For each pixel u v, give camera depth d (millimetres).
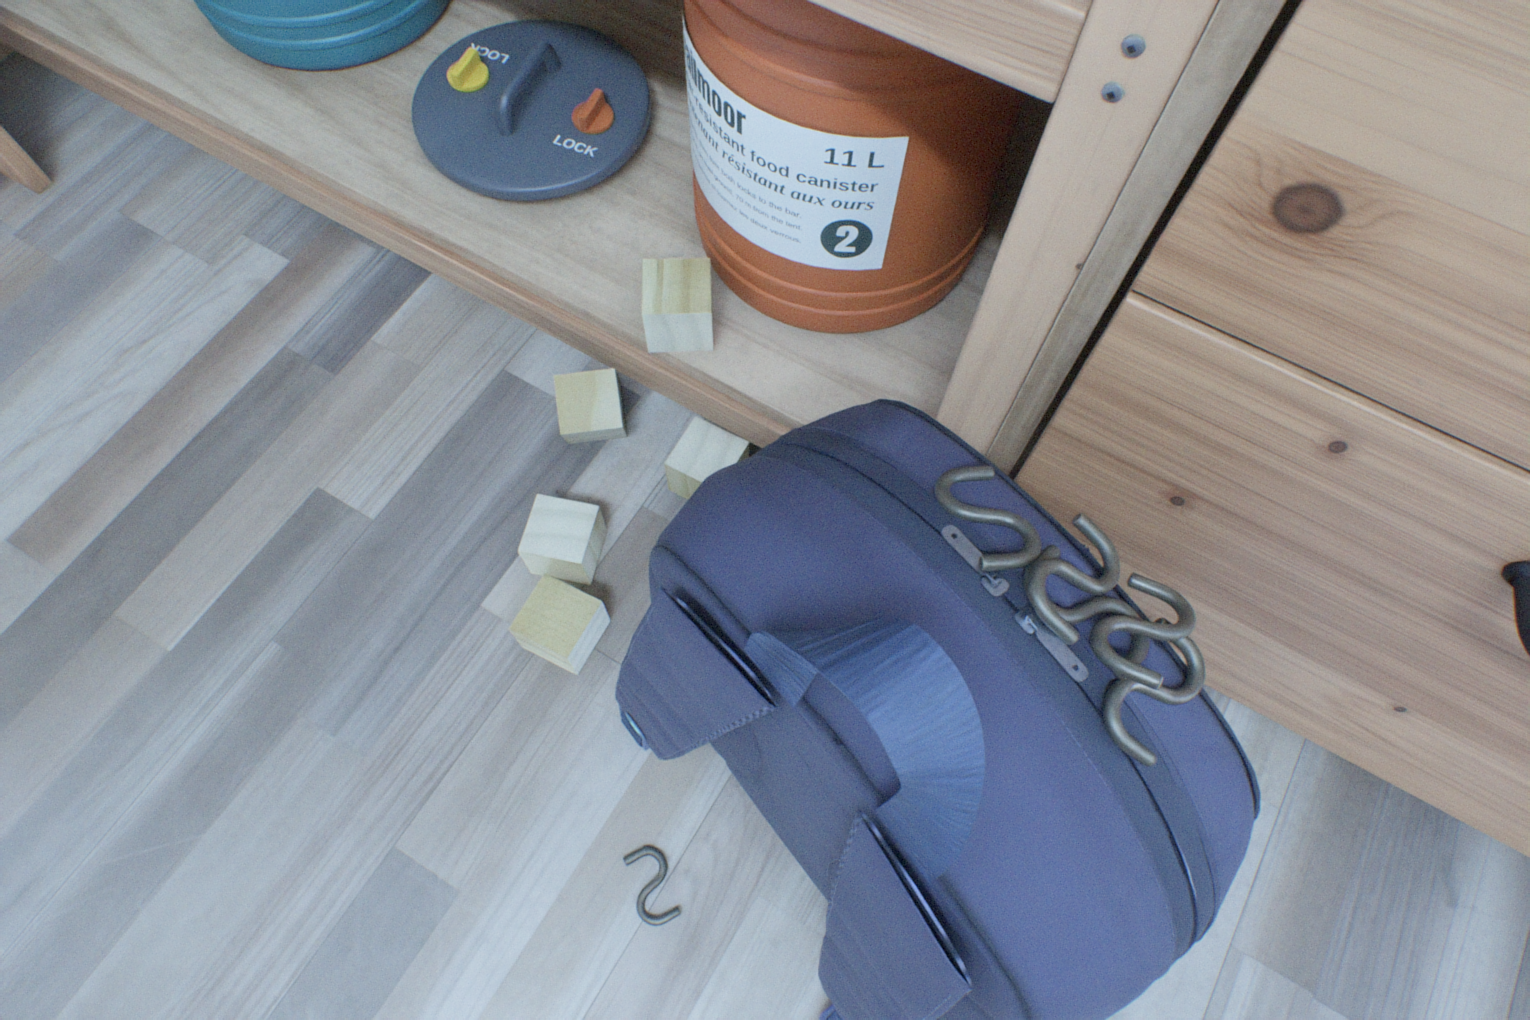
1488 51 260
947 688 271
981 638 347
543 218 786
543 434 828
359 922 667
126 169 939
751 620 364
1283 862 696
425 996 649
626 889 680
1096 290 433
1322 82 290
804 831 502
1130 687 344
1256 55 880
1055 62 354
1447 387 355
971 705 273
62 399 832
